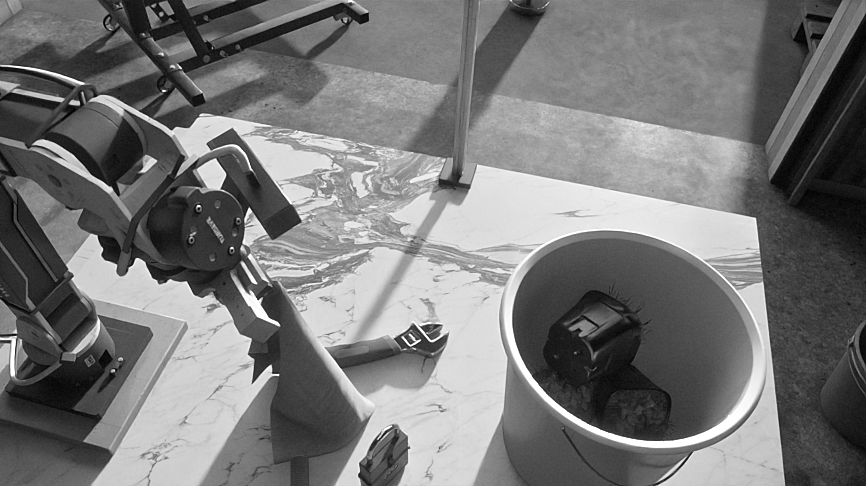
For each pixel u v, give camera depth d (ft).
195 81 8.436
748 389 2.111
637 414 2.588
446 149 7.710
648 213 3.815
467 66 3.349
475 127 7.997
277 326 1.856
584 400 2.603
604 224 3.745
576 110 8.289
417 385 3.030
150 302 3.285
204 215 1.564
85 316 2.672
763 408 3.005
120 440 2.783
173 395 2.953
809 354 5.990
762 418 2.972
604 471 2.241
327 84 8.479
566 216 3.777
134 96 8.192
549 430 2.219
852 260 6.771
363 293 3.367
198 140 4.110
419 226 3.688
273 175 3.922
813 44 8.726
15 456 2.739
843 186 7.311
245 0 9.064
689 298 2.540
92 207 1.533
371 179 3.927
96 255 3.473
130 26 8.370
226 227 1.630
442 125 8.001
